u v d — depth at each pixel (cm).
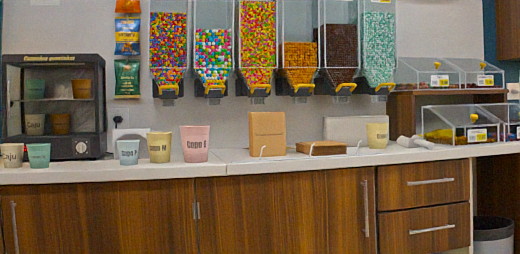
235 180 160.5
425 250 190.7
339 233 175.8
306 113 228.9
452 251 212.7
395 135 237.3
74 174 136.2
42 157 137.9
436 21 259.6
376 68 221.6
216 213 157.4
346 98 237.5
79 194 138.3
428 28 257.5
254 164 161.5
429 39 257.6
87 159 165.6
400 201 186.5
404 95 228.8
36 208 132.0
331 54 213.2
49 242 133.2
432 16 258.7
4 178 126.3
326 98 233.3
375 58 221.4
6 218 127.5
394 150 194.8
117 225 143.1
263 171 162.8
